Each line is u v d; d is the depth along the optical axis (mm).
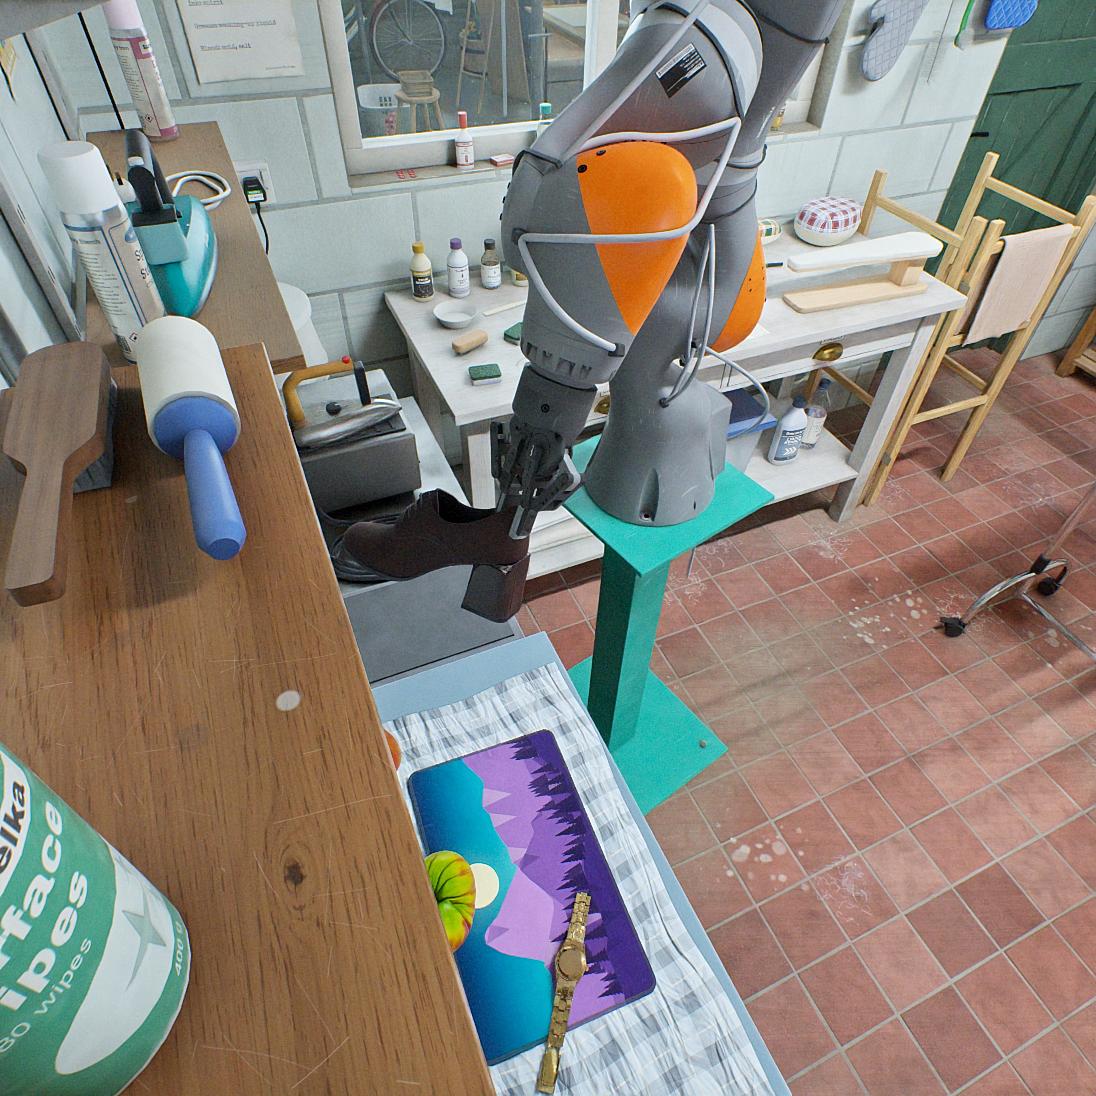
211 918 289
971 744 2037
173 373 459
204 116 1519
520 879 856
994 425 3101
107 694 357
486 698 1028
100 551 423
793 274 2080
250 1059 257
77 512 445
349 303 1920
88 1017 216
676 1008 773
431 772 946
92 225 688
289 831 314
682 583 2421
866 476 2504
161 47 1417
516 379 1663
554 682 1051
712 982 790
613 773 957
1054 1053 1533
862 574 2475
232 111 1533
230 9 1418
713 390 1291
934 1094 1478
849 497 2552
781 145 2137
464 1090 253
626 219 579
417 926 289
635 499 1240
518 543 766
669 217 584
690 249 1013
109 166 1211
